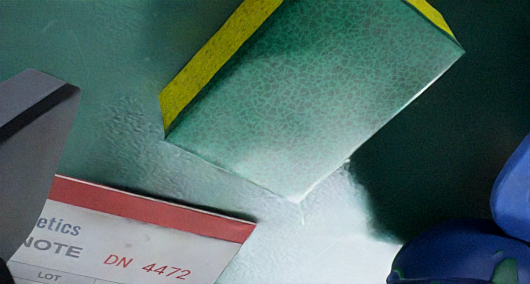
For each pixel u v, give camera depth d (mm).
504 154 299
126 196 272
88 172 263
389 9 211
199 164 271
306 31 211
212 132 230
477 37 255
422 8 227
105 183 269
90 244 286
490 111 280
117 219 280
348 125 239
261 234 304
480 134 288
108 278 302
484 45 258
